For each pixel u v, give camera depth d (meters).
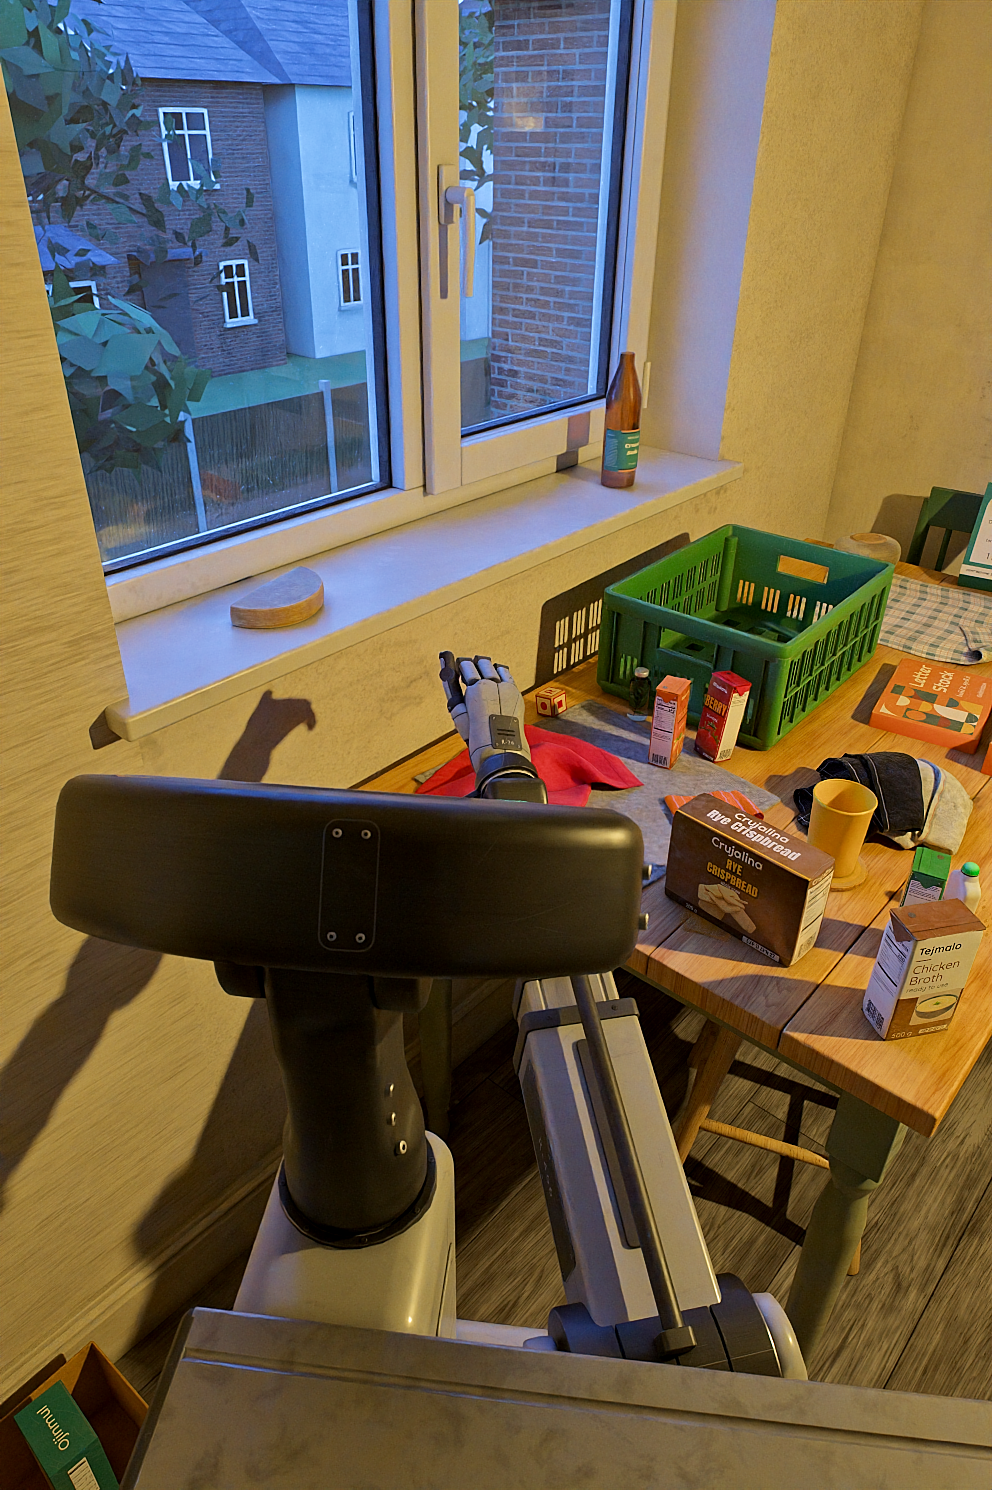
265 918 0.308
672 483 1.689
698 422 1.801
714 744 1.369
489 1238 1.569
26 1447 1.253
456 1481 0.307
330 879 0.306
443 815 0.311
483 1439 0.317
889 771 1.236
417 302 1.363
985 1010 1.000
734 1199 1.629
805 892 0.993
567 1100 0.755
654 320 1.780
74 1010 1.139
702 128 1.590
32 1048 1.113
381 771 1.402
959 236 1.885
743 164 1.570
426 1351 0.340
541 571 1.518
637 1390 0.330
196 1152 1.398
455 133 1.279
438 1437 0.318
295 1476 0.308
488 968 0.313
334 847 0.306
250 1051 1.407
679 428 1.832
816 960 1.059
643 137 1.560
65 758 1.012
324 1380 0.332
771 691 1.354
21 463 0.871
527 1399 0.329
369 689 1.321
